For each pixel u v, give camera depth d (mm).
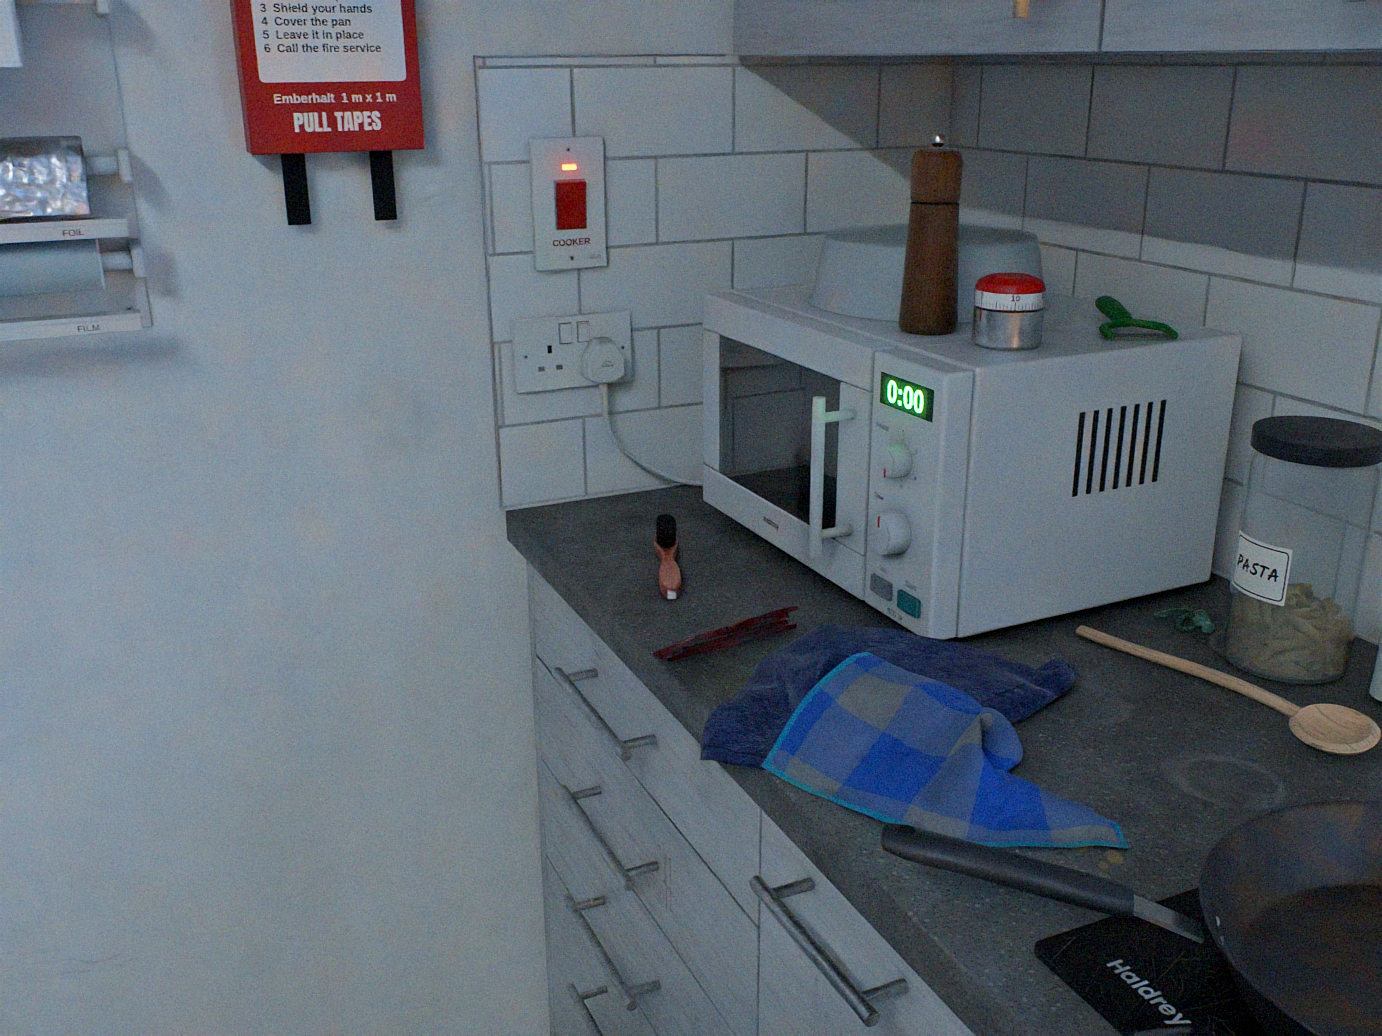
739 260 1609
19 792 1448
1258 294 1269
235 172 1350
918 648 1106
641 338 1586
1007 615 1201
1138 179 1390
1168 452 1230
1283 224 1231
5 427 1332
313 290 1417
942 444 1111
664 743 1249
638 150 1514
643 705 1287
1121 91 1394
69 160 1218
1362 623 1214
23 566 1379
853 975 957
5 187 1198
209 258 1364
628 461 1629
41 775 1453
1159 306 1389
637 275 1560
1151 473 1228
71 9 1242
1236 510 1332
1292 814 835
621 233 1536
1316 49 813
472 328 1503
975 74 1612
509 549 1606
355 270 1429
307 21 1294
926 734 993
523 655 1658
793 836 965
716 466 1508
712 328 1464
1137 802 948
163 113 1306
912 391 1134
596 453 1608
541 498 1595
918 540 1162
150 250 1339
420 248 1451
